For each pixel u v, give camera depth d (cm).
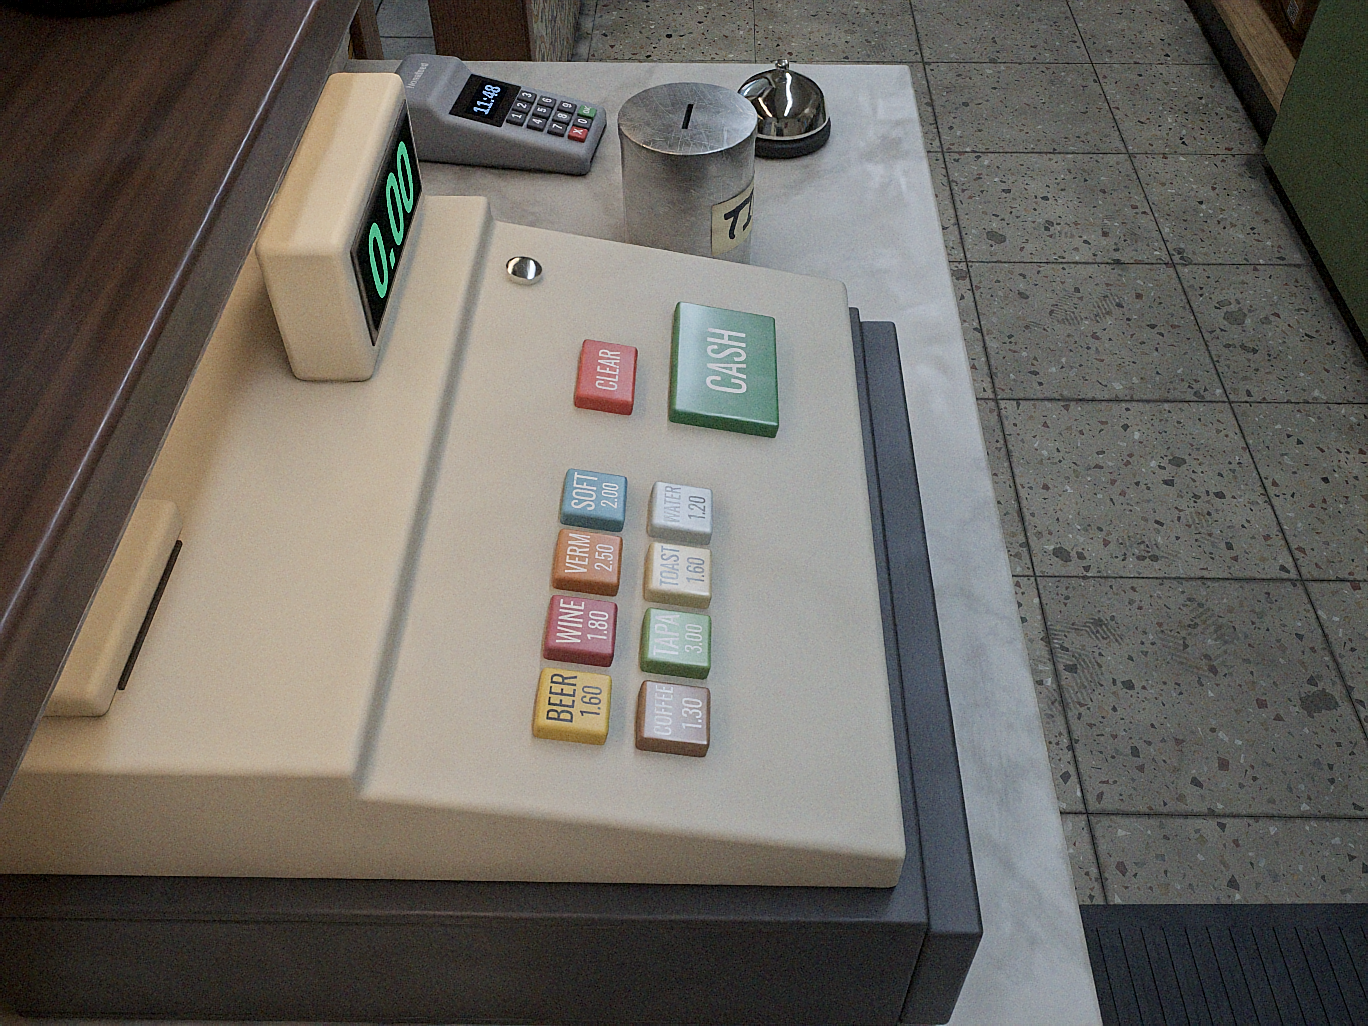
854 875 44.5
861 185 96.7
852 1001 49.9
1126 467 203.2
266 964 48.2
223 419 51.3
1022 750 62.1
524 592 47.9
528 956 47.2
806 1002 50.0
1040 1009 53.3
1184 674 175.1
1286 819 159.7
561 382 56.4
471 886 45.6
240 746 40.6
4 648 21.9
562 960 47.5
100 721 41.3
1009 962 54.7
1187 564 189.0
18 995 50.8
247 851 44.0
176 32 37.1
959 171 263.4
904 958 46.8
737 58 297.0
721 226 83.1
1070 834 158.2
